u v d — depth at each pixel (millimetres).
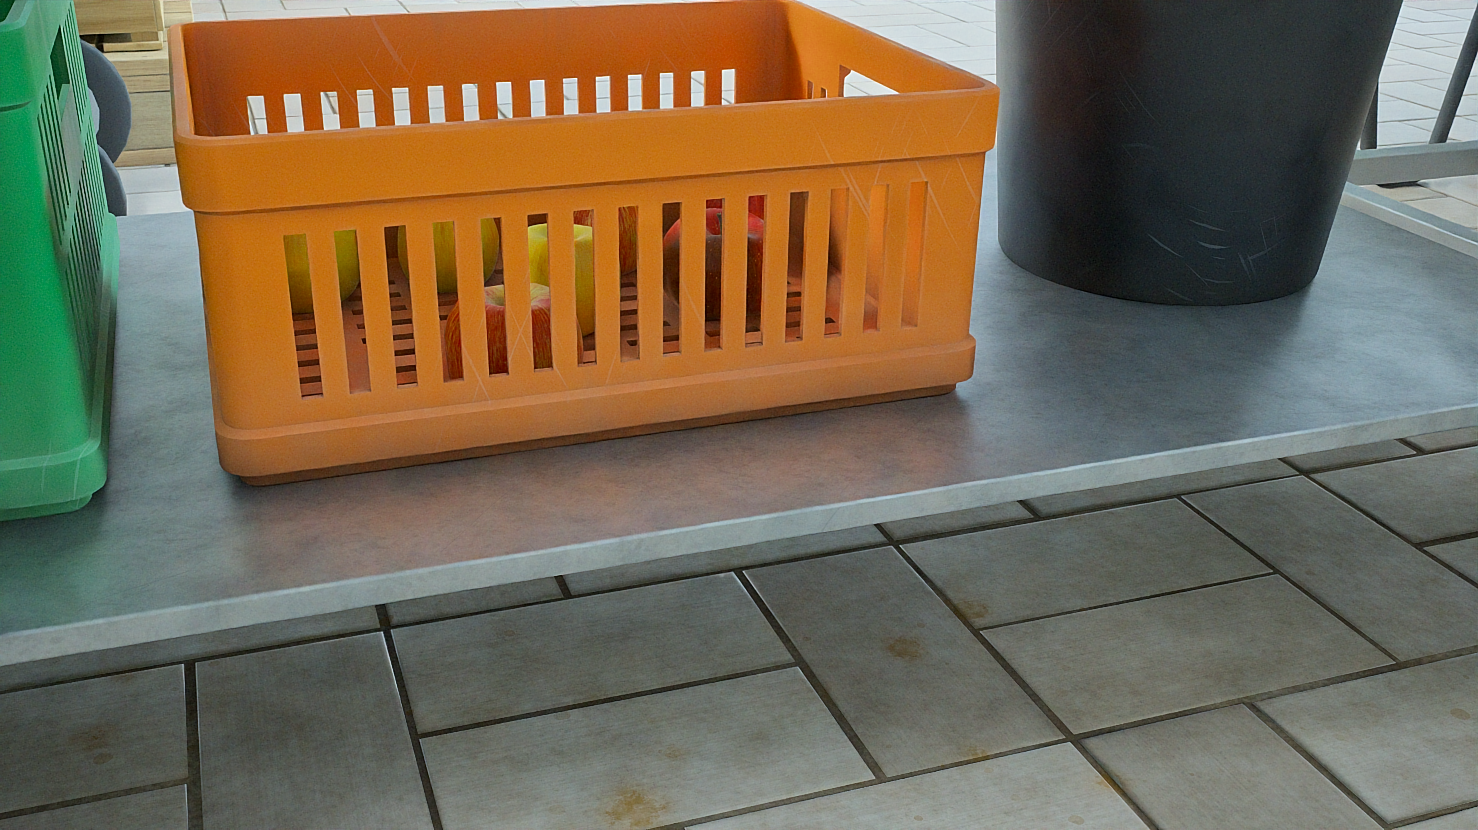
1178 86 880
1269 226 927
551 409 726
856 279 759
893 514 710
